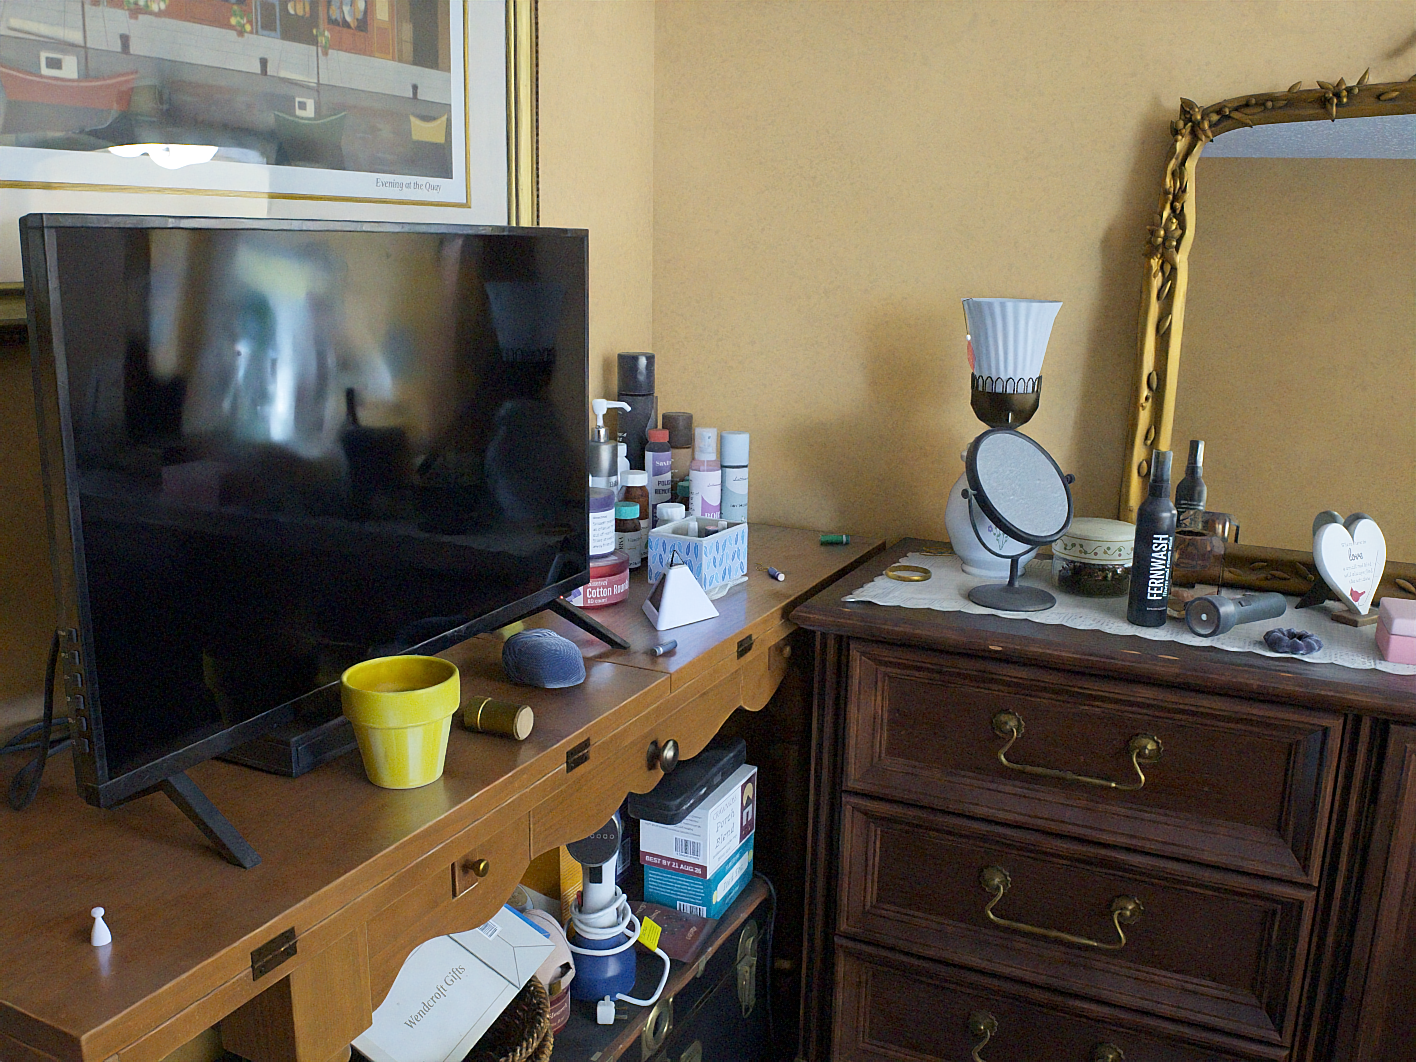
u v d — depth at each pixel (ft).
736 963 5.829
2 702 3.800
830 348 6.815
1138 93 5.868
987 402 5.732
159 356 3.005
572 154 6.313
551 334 4.630
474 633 4.382
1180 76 5.772
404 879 3.283
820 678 5.578
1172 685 4.842
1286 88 5.584
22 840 3.185
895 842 5.598
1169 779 4.994
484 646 4.845
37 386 2.782
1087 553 5.522
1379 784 4.582
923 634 5.199
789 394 6.975
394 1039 4.158
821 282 6.762
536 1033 4.276
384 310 3.754
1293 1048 4.946
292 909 2.907
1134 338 6.105
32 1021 2.459
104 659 2.954
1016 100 6.123
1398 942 4.684
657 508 6.025
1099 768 5.114
